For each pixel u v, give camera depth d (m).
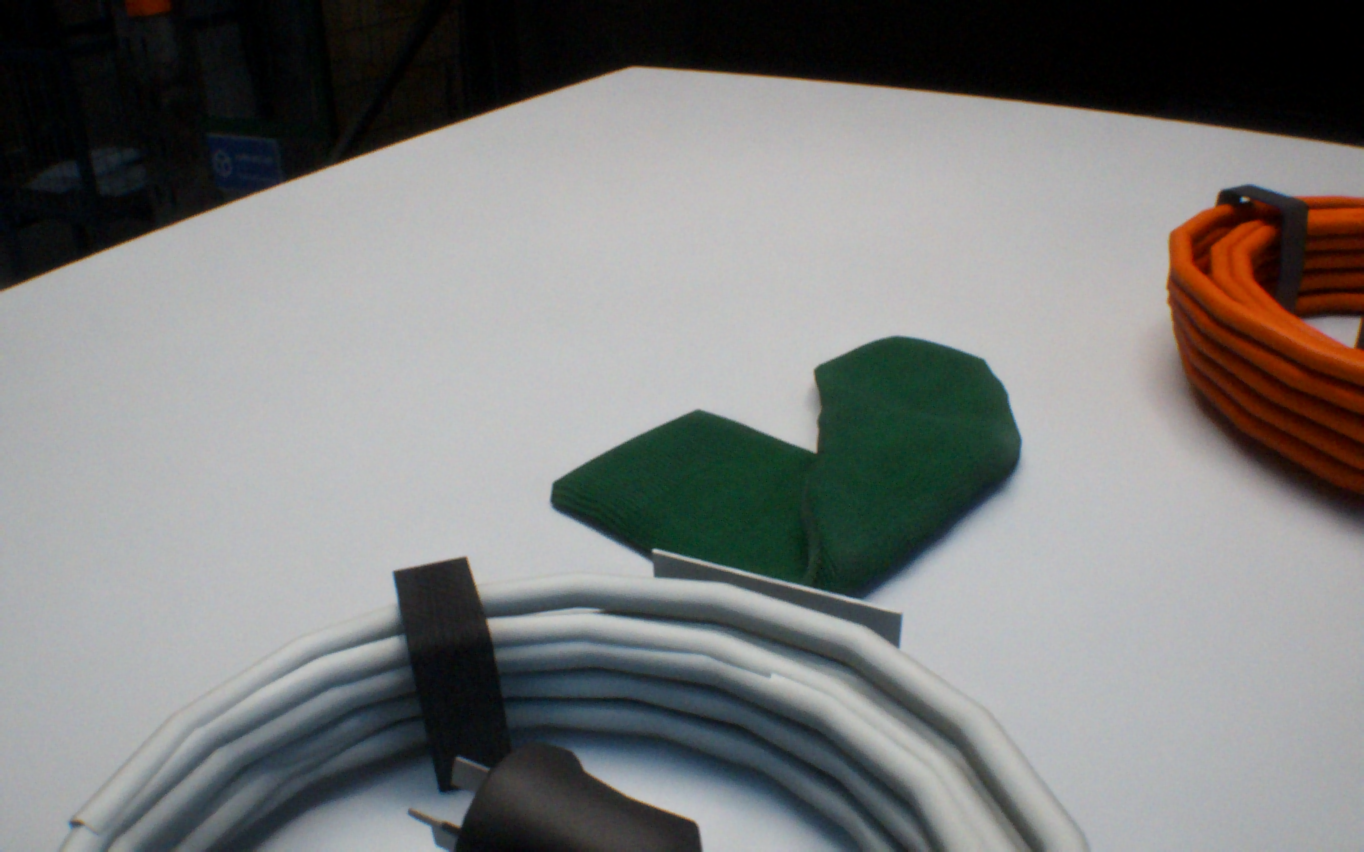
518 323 0.497
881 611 0.254
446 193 0.690
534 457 0.390
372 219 0.649
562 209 0.648
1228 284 0.388
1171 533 0.332
